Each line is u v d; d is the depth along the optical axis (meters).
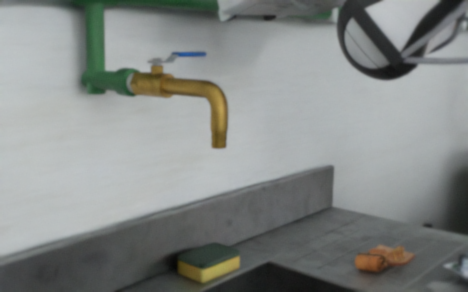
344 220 1.295
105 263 0.887
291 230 1.220
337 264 1.037
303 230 1.221
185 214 1.010
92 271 0.870
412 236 1.195
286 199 1.247
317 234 1.197
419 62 0.580
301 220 1.290
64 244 0.827
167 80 0.710
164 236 0.977
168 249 0.988
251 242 1.143
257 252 1.089
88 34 0.790
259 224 1.182
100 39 0.793
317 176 1.333
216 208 1.072
